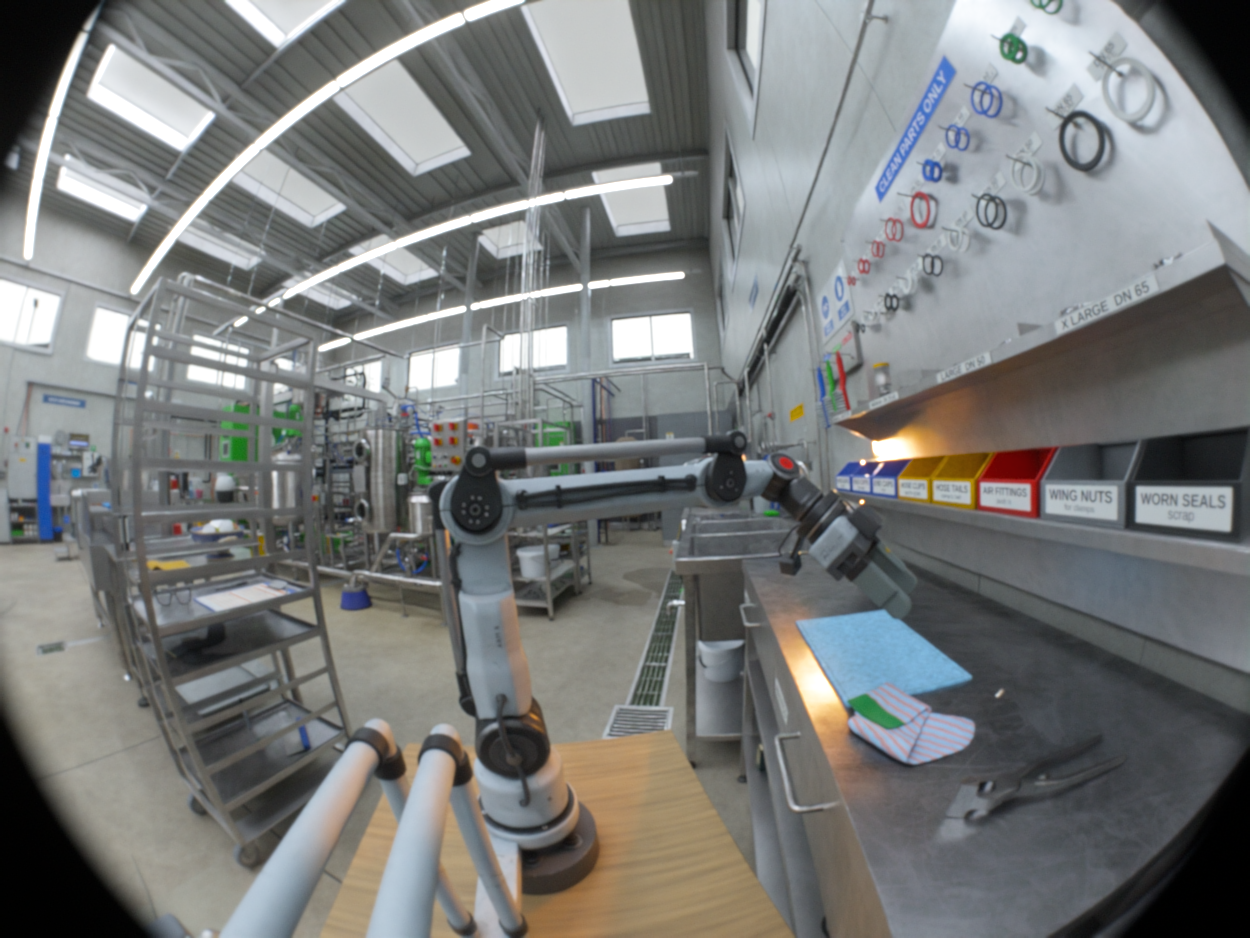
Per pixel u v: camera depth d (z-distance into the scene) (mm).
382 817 324
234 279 6312
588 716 1651
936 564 797
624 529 8264
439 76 3414
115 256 2798
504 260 8783
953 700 307
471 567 359
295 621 1014
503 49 3226
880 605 357
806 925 238
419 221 6582
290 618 1021
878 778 234
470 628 327
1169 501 127
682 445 373
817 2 747
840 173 1106
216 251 5155
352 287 8613
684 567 1279
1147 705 116
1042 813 108
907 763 240
